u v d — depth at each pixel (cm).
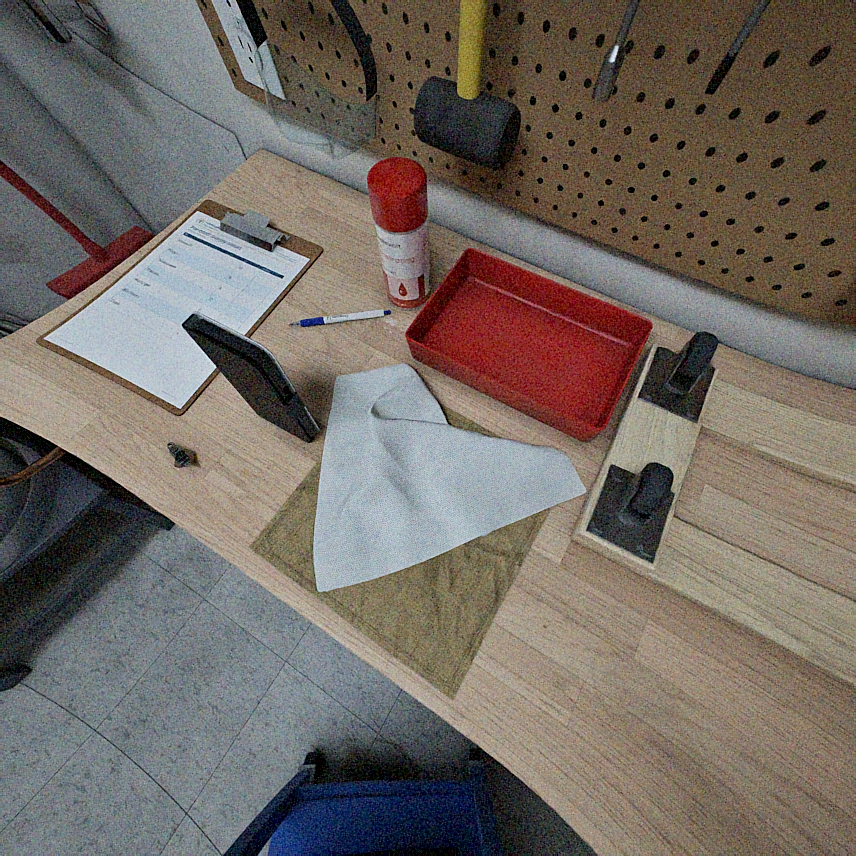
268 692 117.3
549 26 41.0
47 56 95.1
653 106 41.1
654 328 59.5
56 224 118.3
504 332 59.2
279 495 50.6
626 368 53.9
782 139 39.3
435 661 43.1
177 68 75.4
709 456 51.7
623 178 46.8
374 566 46.7
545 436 53.1
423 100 44.6
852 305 46.4
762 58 37.0
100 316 61.4
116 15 75.9
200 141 85.8
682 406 50.1
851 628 42.9
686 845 38.4
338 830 88.9
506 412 54.6
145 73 81.3
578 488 50.1
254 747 112.7
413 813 89.4
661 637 43.8
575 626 44.3
